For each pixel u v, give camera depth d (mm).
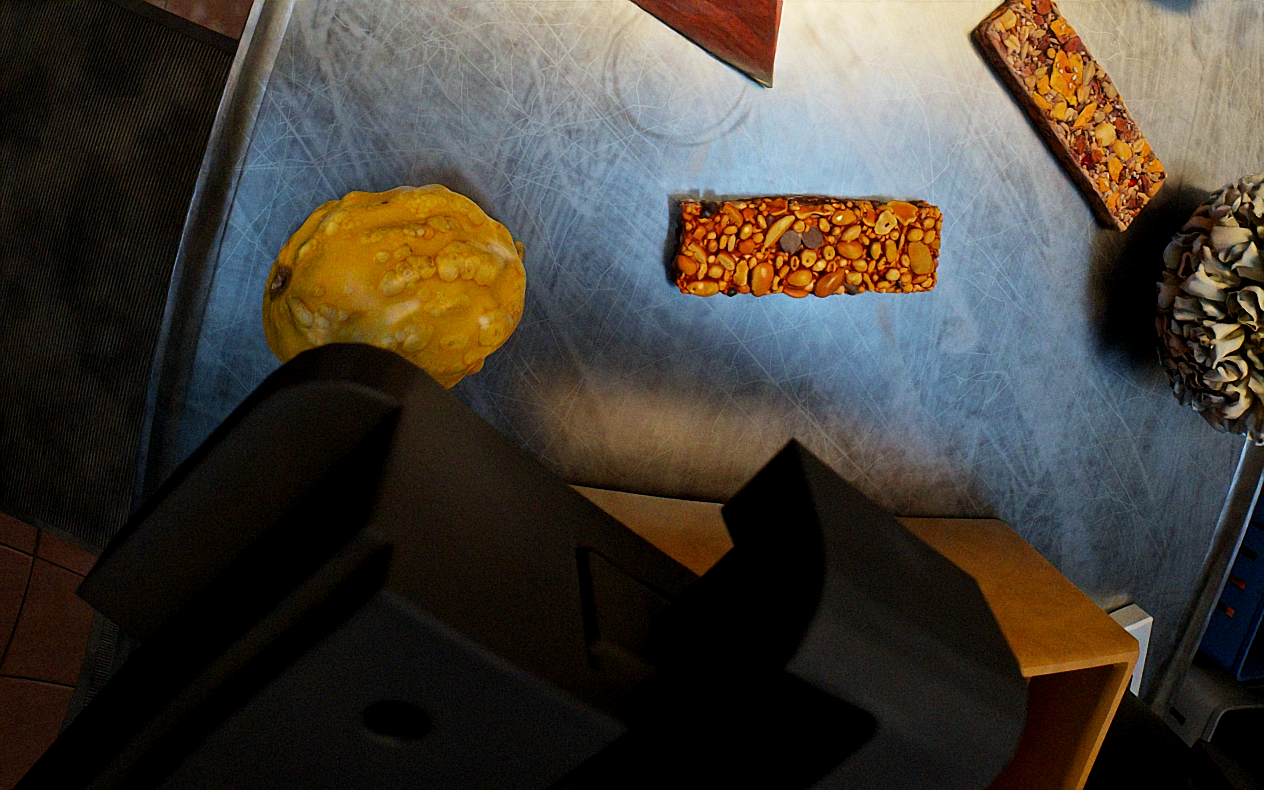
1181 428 296
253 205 222
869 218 256
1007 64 277
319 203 227
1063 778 179
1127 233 296
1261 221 248
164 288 903
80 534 817
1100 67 284
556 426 238
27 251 853
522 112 245
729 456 250
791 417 256
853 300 266
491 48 245
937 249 261
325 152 229
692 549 212
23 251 851
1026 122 289
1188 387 251
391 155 234
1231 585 937
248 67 221
